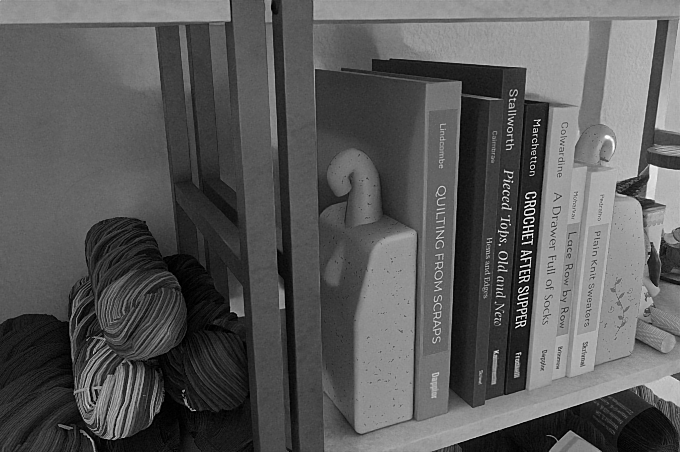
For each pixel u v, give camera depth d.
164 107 0.638
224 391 0.447
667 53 0.888
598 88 0.945
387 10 0.400
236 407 0.485
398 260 0.485
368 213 0.510
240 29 0.365
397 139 0.499
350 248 0.505
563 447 0.691
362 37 0.769
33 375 0.489
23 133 0.647
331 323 0.531
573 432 0.698
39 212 0.673
